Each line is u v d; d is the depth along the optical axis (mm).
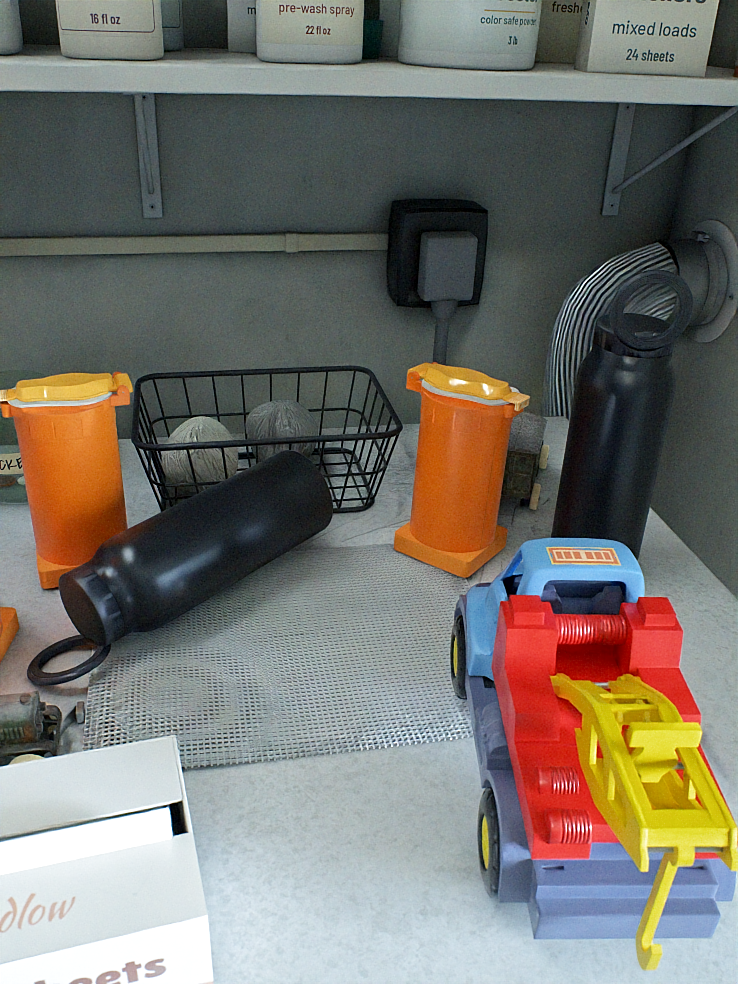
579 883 429
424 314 1154
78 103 955
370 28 853
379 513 836
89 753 467
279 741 572
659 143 1105
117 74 686
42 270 1032
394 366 1182
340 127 1021
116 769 458
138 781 452
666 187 1135
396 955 448
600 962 448
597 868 437
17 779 450
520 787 449
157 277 1063
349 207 1068
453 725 594
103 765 460
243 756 558
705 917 427
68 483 675
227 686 618
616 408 665
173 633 665
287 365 1151
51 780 450
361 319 1140
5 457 796
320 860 496
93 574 614
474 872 493
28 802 437
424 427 718
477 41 760
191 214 1035
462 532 736
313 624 681
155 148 988
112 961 383
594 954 452
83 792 444
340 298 1121
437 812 529
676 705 474
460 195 1087
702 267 1037
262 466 718
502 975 440
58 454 663
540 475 916
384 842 509
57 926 379
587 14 809
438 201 1067
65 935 376
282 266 1087
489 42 762
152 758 466
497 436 705
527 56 789
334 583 730
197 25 941
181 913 387
